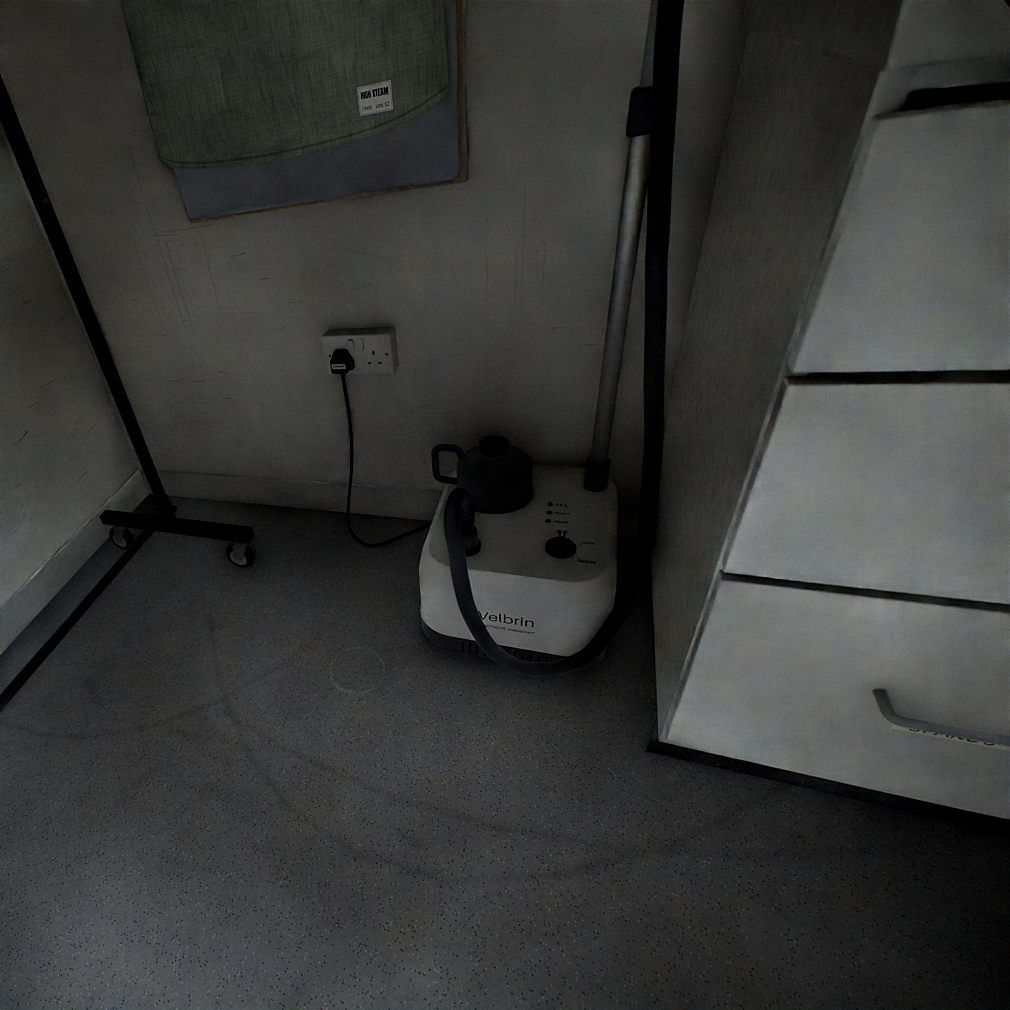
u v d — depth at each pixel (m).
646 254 0.691
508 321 1.073
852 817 0.771
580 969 0.707
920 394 0.433
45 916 0.886
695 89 0.786
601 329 1.017
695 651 0.664
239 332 1.325
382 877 0.833
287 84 0.884
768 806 0.801
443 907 0.788
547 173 0.909
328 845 0.884
